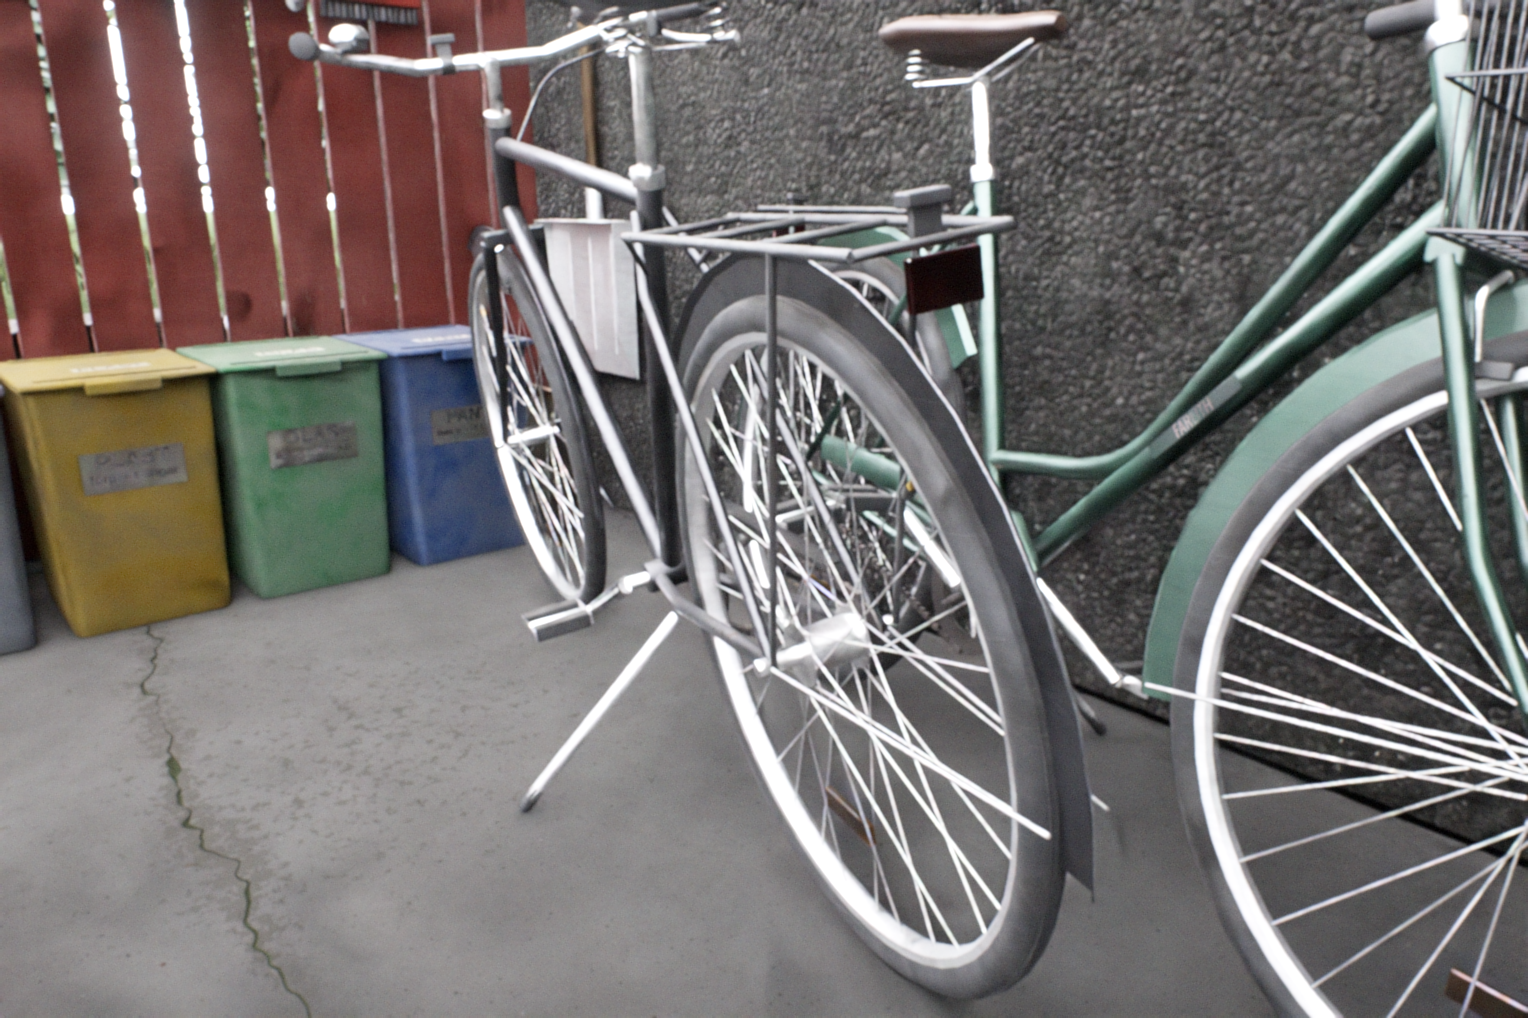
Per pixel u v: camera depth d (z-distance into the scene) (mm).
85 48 2194
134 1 2228
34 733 1697
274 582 2254
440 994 1129
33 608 2226
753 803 1478
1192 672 1085
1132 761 1575
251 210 2436
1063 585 1807
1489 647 1321
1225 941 1194
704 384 1187
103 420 1998
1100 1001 1108
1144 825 1416
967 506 800
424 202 2662
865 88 1960
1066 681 744
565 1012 1101
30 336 2236
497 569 2427
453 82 2646
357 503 2319
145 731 1700
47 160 2194
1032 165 1711
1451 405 872
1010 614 785
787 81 2113
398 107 2581
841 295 892
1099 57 1590
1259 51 1414
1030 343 1773
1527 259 863
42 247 2218
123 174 2276
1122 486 1237
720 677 1392
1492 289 873
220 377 2119
